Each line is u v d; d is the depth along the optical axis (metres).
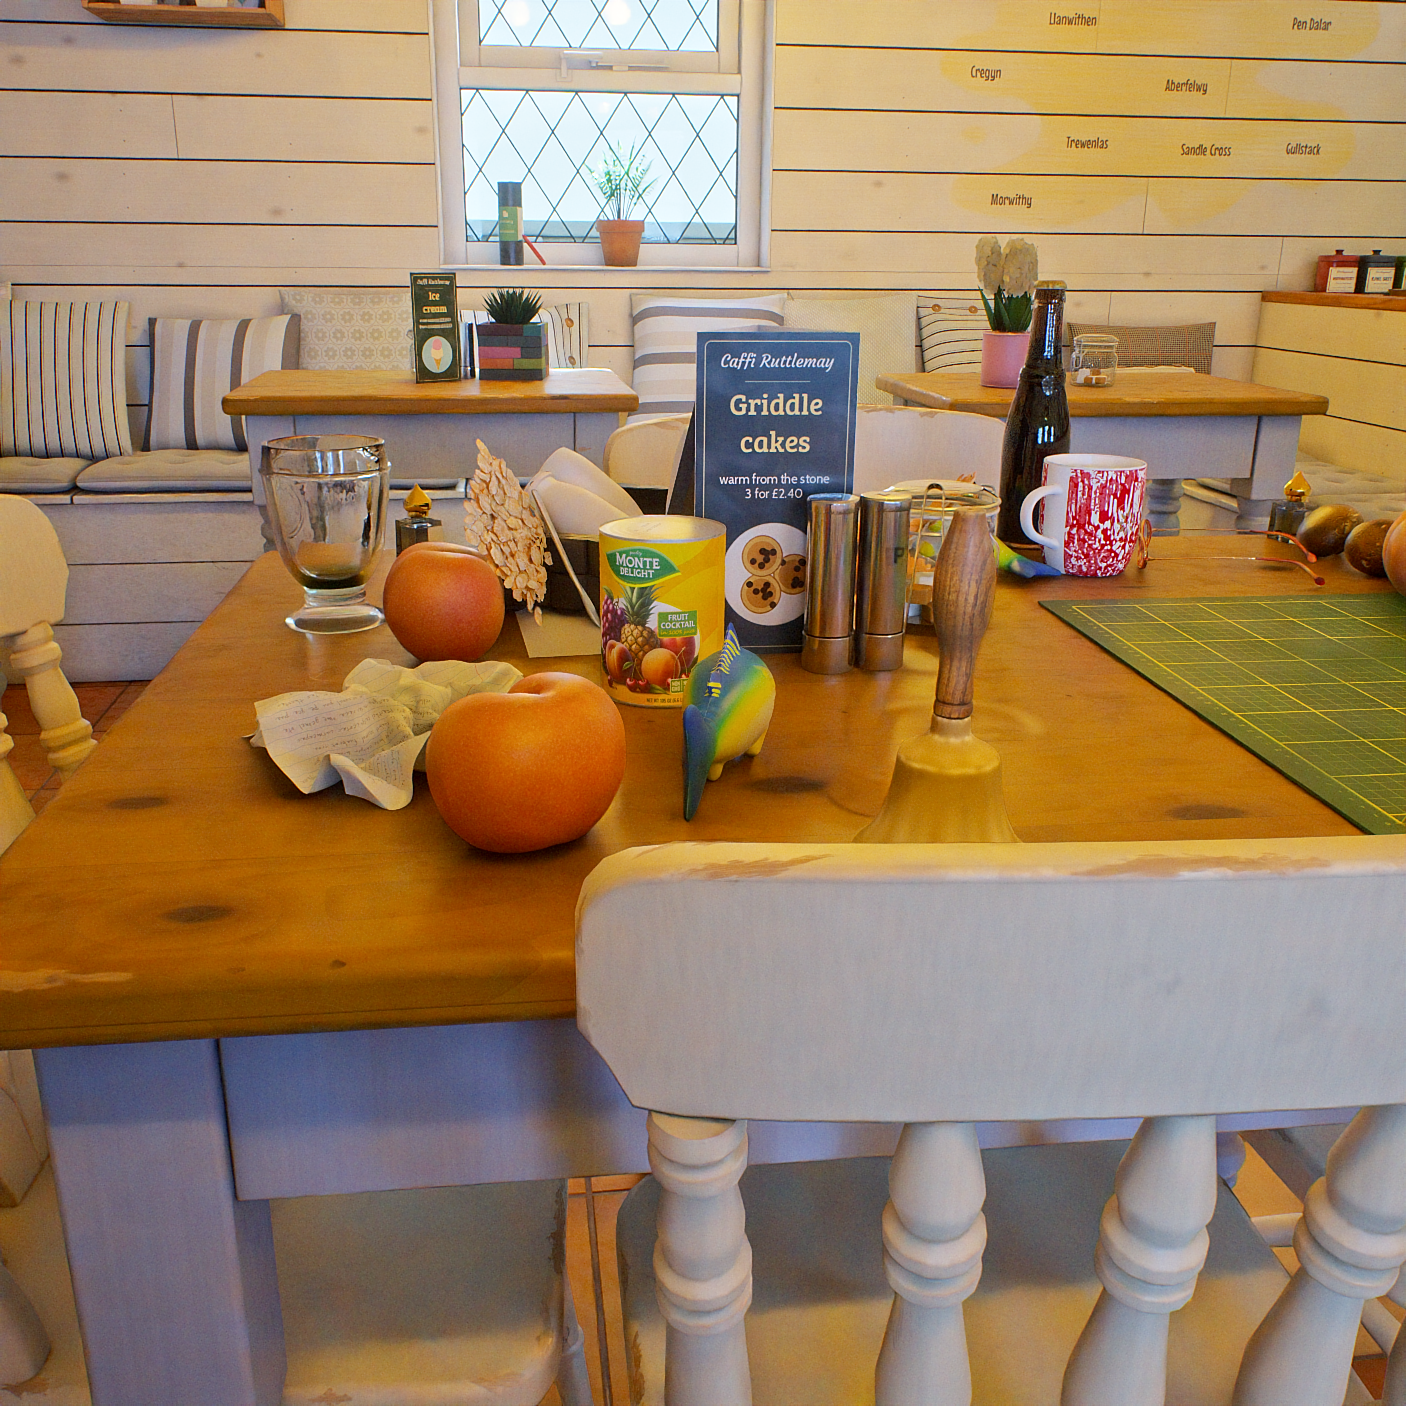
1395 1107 0.416
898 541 0.849
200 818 0.640
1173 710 0.804
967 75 3.558
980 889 0.363
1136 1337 0.450
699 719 0.630
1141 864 0.360
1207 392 2.644
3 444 3.228
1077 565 1.128
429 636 0.844
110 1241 0.581
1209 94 3.657
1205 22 3.597
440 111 3.530
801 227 3.623
